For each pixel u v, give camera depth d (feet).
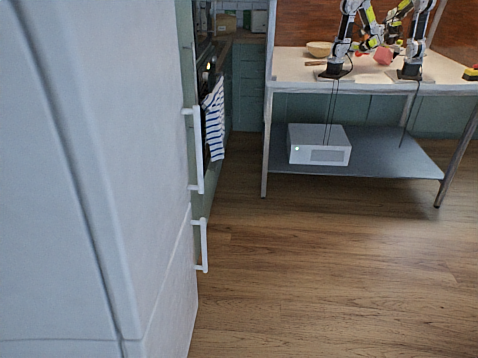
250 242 6.981
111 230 2.166
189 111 3.597
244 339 5.211
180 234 3.933
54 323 2.725
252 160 9.907
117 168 2.095
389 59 7.600
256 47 9.961
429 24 8.930
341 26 6.543
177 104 3.456
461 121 10.694
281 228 7.366
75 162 1.928
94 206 2.070
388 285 6.133
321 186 8.793
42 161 1.924
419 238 7.195
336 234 7.240
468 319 5.660
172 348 3.879
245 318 5.509
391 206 8.118
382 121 10.862
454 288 6.143
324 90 6.780
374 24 6.667
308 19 8.991
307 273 6.318
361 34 7.105
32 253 2.325
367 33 6.794
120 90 2.085
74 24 1.581
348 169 8.072
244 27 11.261
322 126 8.902
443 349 5.220
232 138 11.139
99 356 2.933
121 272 2.368
